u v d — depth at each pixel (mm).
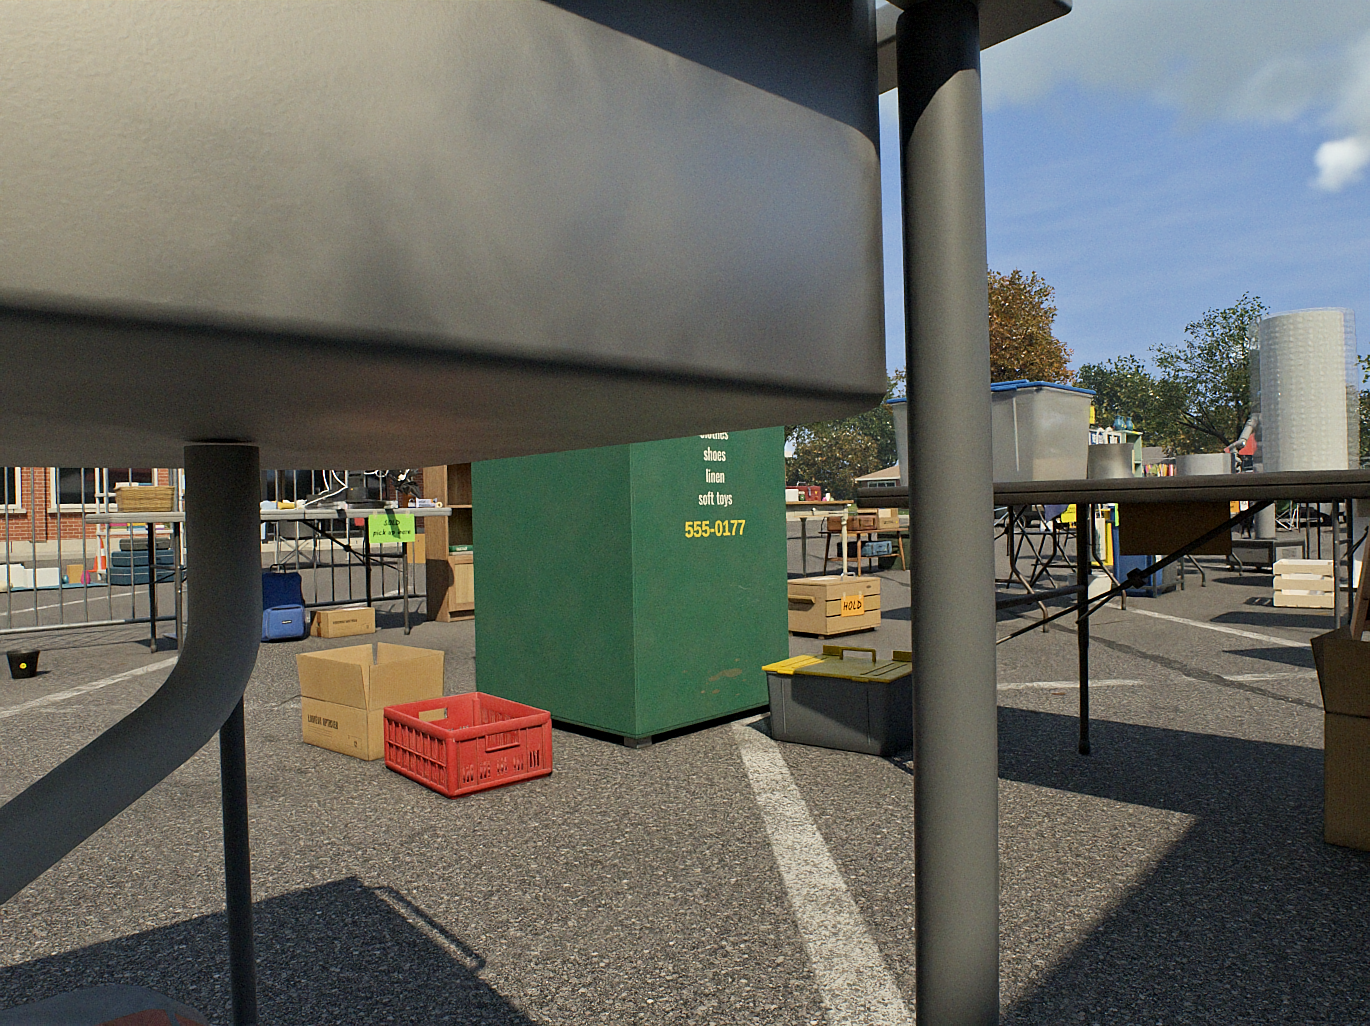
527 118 183
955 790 261
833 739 2559
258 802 2171
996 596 6654
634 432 330
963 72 261
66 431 275
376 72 162
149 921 1518
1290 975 1257
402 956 1396
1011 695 3218
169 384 186
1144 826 1878
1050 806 2026
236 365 166
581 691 2759
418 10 168
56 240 130
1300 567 5442
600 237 195
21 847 275
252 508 324
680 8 211
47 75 129
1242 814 1924
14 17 126
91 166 133
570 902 1588
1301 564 5444
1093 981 1270
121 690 3634
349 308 159
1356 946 1328
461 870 1739
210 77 144
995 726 267
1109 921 1454
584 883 1669
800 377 237
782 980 1305
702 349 214
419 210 168
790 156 235
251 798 2203
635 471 2598
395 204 165
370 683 2531
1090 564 6350
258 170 149
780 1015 1212
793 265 235
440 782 2217
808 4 241
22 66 127
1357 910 1446
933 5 260
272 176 150
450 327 172
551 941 1441
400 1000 1265
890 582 8090
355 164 160
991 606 265
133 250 137
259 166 149
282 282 151
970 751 261
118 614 6636
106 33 134
